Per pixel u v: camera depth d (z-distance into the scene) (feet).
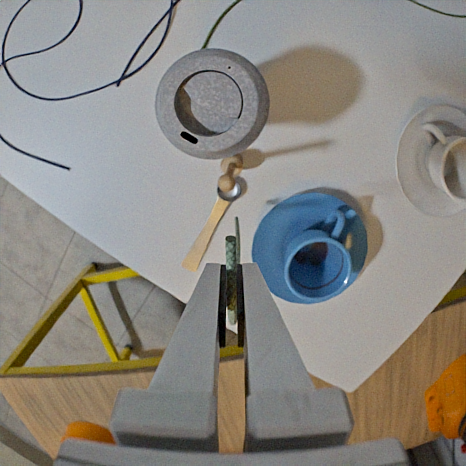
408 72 1.012
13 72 1.054
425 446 3.480
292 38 1.005
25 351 2.377
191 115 0.751
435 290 1.273
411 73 1.012
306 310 1.318
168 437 0.194
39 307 4.227
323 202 1.137
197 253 1.250
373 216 1.187
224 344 0.381
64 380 1.929
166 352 0.284
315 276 1.178
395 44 0.982
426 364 1.781
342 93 1.057
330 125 1.094
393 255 1.232
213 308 0.354
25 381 1.974
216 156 0.797
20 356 2.299
